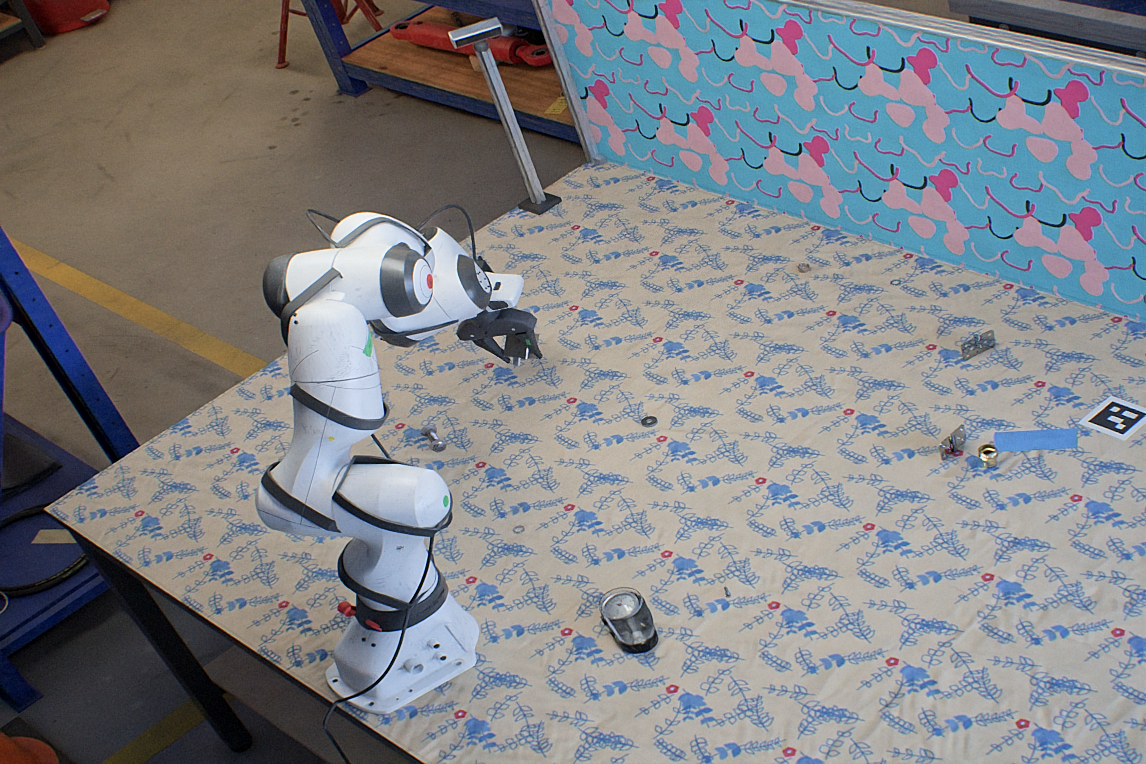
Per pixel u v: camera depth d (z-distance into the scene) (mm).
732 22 2971
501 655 2511
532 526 2717
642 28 3156
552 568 2633
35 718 3707
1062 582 2389
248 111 5807
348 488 2302
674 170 3404
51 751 3586
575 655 2480
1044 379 2731
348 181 5273
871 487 2622
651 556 2607
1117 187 2620
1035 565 2425
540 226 3404
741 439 2774
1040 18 3477
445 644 2491
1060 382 2717
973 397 2734
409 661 2461
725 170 3288
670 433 2824
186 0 6712
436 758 2381
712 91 3145
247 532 2855
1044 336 2814
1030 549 2451
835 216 3154
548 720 2393
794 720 2301
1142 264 2698
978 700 2260
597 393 2948
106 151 5807
